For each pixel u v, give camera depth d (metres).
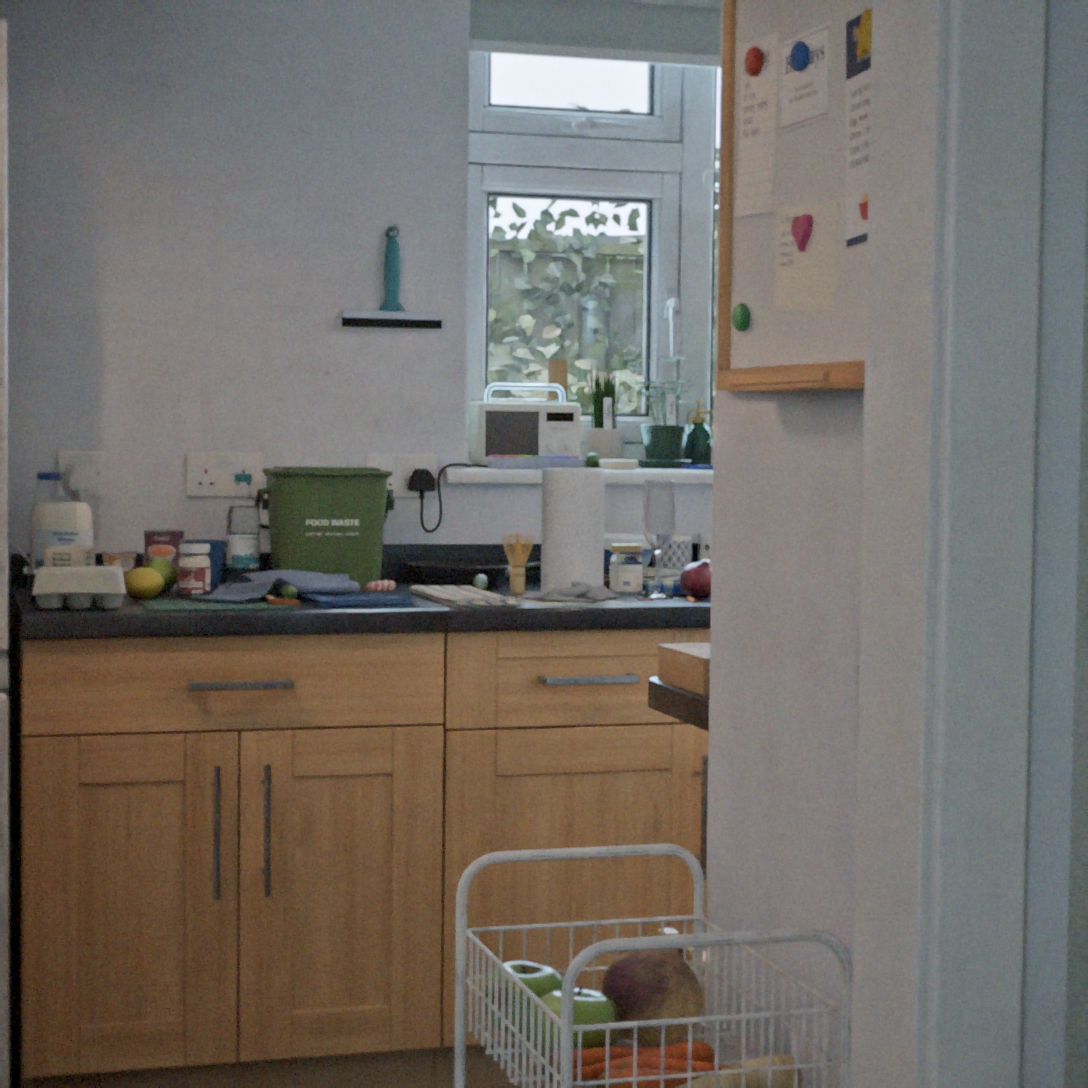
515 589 3.838
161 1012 3.423
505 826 3.572
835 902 1.983
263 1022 3.467
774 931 1.870
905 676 1.366
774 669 2.127
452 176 4.091
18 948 3.533
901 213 1.370
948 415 1.322
